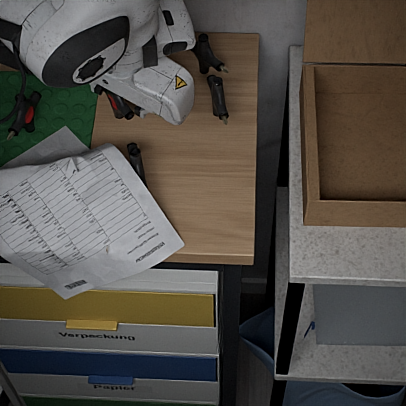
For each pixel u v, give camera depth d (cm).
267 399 188.5
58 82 89.5
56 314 131.2
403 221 110.5
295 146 119.1
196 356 143.1
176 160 115.9
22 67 89.0
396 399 160.2
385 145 118.5
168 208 111.9
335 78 120.8
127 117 115.4
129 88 108.1
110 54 90.5
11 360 149.3
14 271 123.8
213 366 146.5
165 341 138.3
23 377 156.6
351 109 121.9
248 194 112.8
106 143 110.8
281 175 155.0
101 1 86.6
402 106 122.0
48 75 88.3
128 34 91.3
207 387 155.9
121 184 108.8
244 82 122.8
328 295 146.5
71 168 106.6
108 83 109.8
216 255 108.4
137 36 95.9
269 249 185.8
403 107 121.9
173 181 114.1
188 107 108.7
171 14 101.7
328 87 122.5
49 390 162.0
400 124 120.4
